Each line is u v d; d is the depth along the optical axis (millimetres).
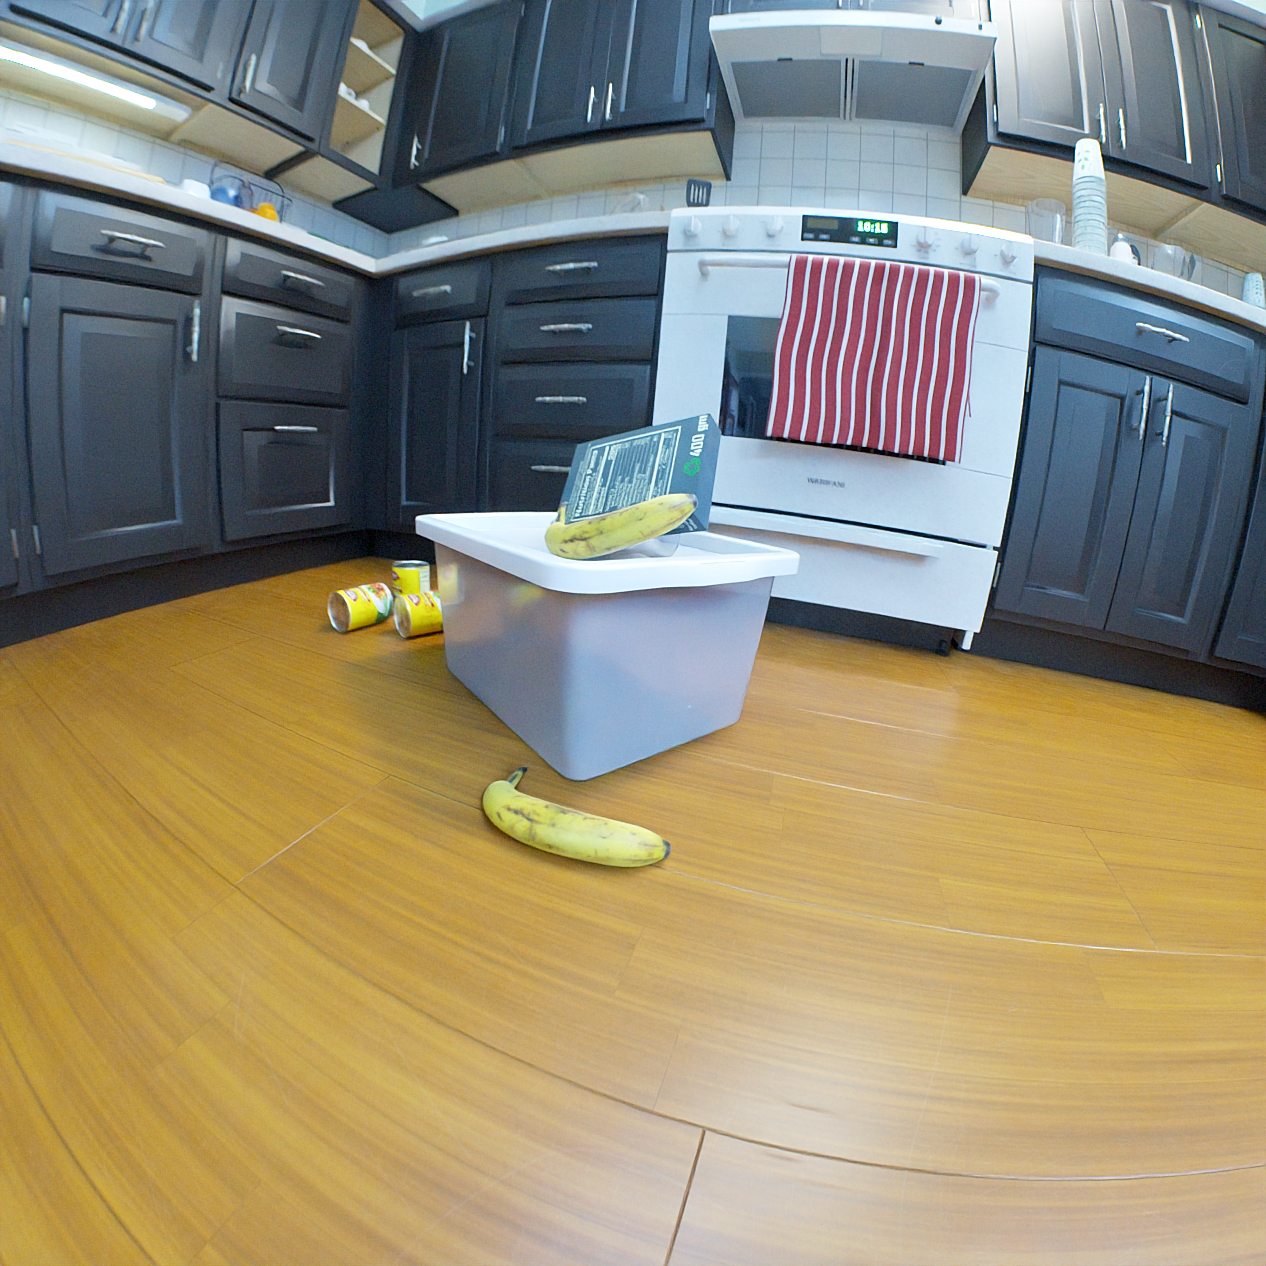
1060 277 732
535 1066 231
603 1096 218
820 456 953
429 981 273
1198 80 544
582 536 502
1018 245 703
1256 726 732
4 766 334
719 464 1021
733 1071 235
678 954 318
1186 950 269
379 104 1275
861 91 1009
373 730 558
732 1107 214
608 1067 235
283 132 956
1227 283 888
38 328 485
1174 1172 124
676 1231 152
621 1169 180
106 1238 80
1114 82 650
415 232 1735
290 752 488
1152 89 612
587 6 1005
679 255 917
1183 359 666
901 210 1221
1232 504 699
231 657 700
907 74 889
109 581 792
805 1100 216
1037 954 299
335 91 1031
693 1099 219
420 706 630
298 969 257
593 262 1015
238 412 942
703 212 882
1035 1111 187
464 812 443
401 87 1238
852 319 799
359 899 325
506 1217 151
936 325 760
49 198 409
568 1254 139
